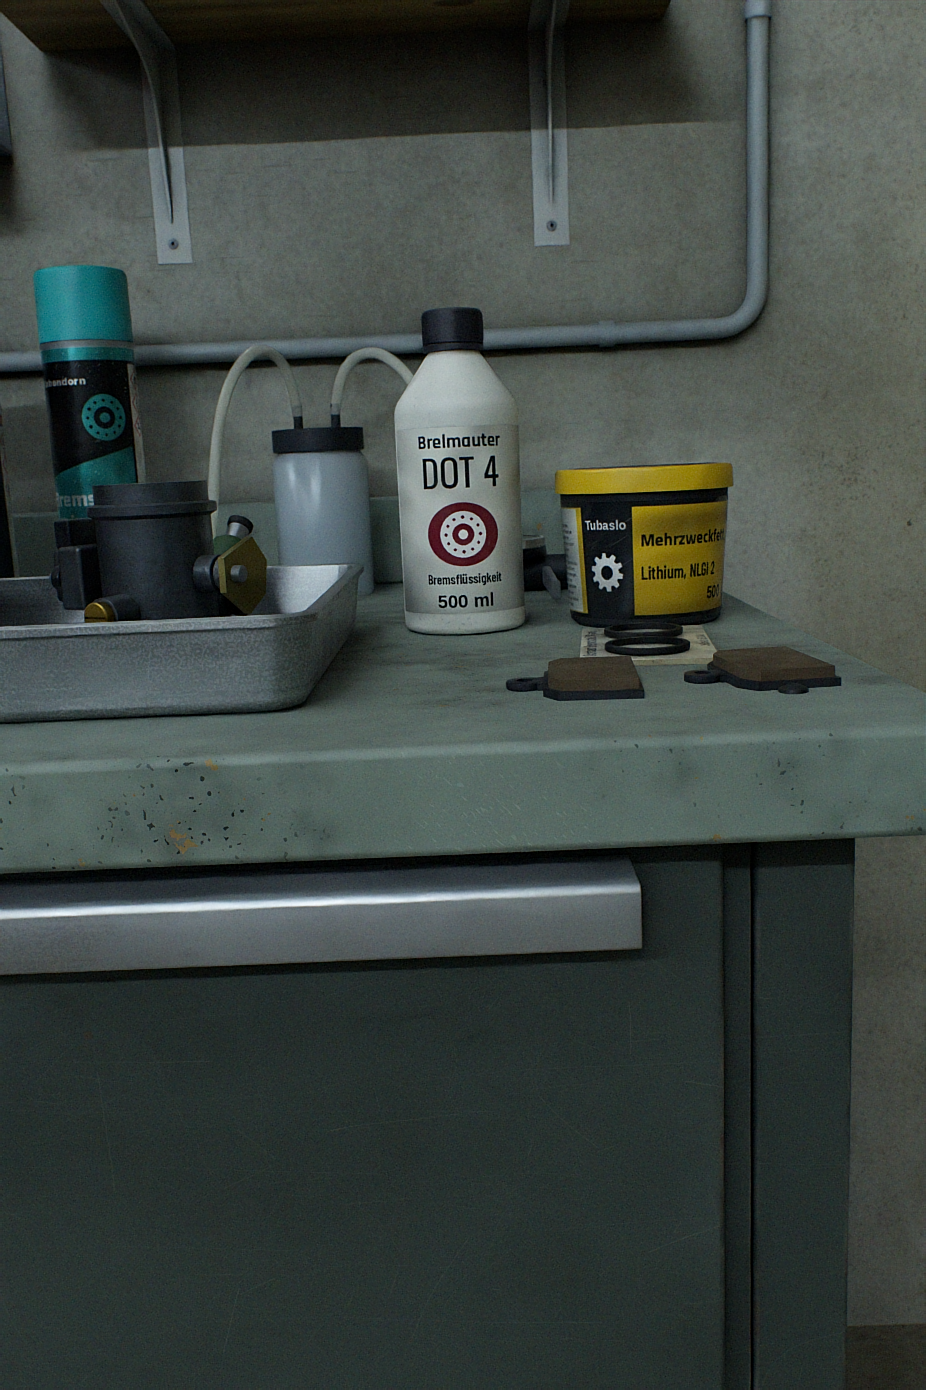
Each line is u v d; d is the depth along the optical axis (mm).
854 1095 1115
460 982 471
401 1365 503
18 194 970
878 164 963
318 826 426
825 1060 496
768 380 995
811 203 969
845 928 485
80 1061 478
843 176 965
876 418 1000
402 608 831
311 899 430
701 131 959
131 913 430
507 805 424
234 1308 498
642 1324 499
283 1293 497
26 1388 506
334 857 429
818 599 1029
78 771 423
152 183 967
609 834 426
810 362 992
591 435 1004
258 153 964
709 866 462
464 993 472
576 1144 484
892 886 1077
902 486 1011
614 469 659
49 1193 489
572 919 430
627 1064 477
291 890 438
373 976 471
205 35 930
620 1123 482
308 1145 484
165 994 472
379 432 1004
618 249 976
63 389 864
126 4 854
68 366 860
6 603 724
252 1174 487
